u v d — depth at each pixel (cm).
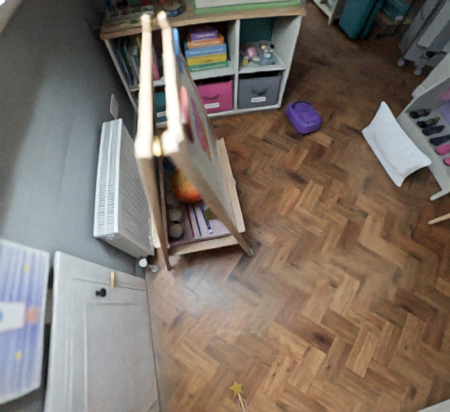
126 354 81.4
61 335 50.8
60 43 72.6
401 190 146.5
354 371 103.6
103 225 78.3
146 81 46.3
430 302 115.7
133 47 119.7
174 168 101.8
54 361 46.6
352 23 212.2
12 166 46.9
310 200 144.4
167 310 118.9
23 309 41.0
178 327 115.2
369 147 162.2
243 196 146.4
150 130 40.6
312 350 108.8
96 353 63.0
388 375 102.0
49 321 48.6
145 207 118.8
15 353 37.2
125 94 148.7
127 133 106.6
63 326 52.3
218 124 172.2
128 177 100.2
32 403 40.3
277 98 168.4
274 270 127.0
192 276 126.5
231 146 163.1
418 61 190.7
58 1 74.0
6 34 49.0
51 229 58.1
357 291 120.3
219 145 107.5
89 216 80.8
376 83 194.8
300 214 140.6
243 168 155.1
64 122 71.6
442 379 100.1
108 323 74.6
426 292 118.1
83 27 92.9
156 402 96.4
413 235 133.0
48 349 47.6
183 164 38.6
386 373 102.4
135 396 79.1
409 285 120.2
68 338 53.0
